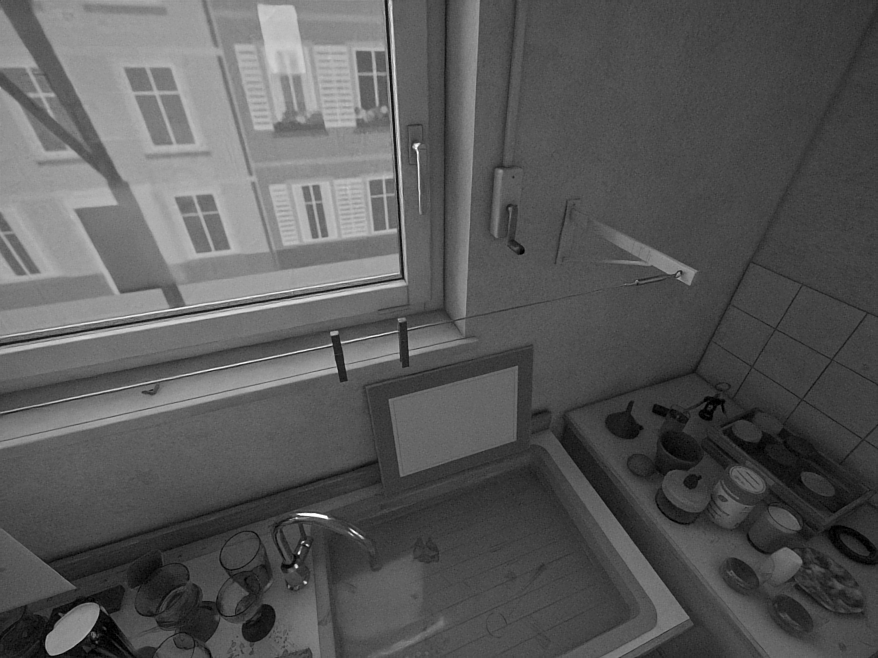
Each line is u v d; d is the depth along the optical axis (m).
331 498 1.032
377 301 0.923
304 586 0.860
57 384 0.788
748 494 0.869
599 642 0.780
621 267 0.988
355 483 1.032
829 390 1.044
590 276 0.966
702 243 1.050
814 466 1.101
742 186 0.984
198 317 0.806
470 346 0.923
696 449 1.046
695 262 1.084
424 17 0.654
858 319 0.958
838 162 0.942
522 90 0.662
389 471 1.006
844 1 0.793
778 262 1.106
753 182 0.990
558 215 0.831
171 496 0.875
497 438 1.100
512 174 0.701
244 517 0.951
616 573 0.893
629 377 1.292
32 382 0.771
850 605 0.813
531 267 0.883
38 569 0.475
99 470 0.773
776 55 0.806
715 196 0.969
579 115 0.724
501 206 0.729
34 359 0.728
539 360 1.075
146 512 0.874
